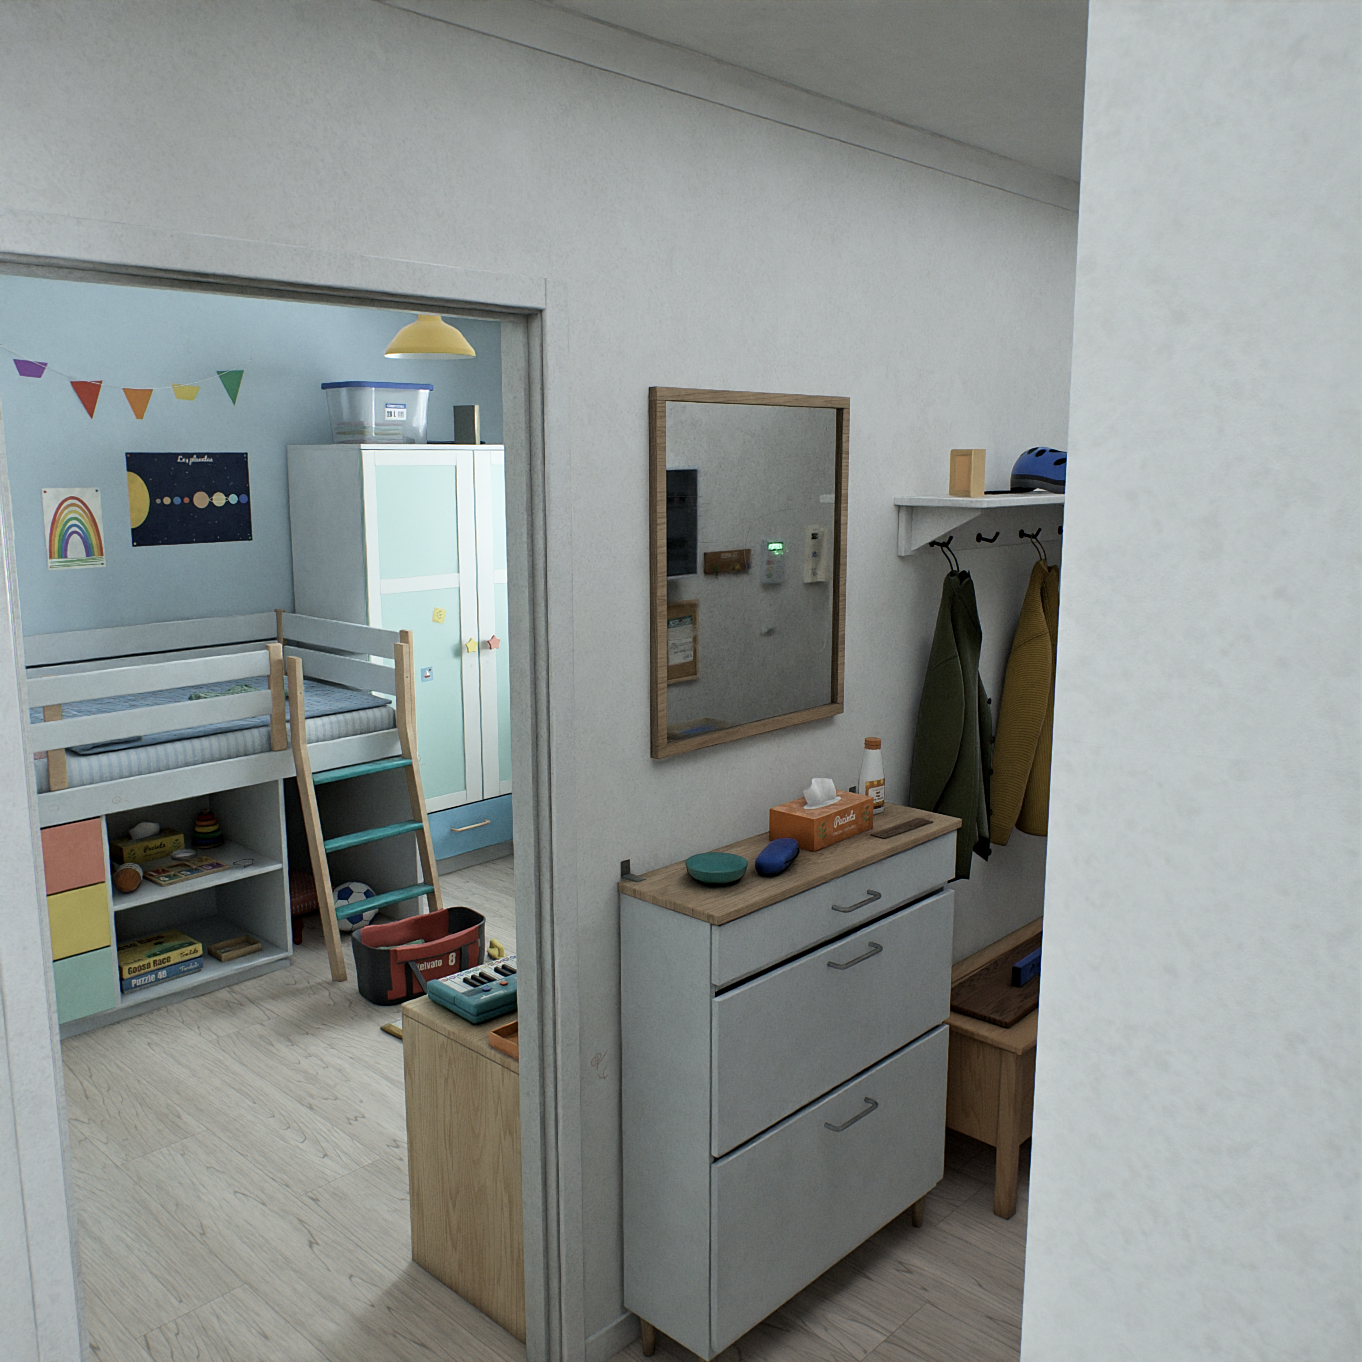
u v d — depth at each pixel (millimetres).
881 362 2814
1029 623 3281
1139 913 335
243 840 4543
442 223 1933
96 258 1556
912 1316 2637
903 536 2930
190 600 5012
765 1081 2359
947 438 3049
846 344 2712
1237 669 309
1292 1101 313
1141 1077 340
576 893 2291
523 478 2150
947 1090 3049
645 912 2329
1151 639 323
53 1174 1650
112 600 4787
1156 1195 341
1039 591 3278
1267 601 302
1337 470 288
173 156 1624
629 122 2186
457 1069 2595
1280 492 297
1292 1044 311
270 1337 2575
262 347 5109
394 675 4693
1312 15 280
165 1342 2560
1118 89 311
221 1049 3829
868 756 2781
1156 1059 336
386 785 4822
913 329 2890
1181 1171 335
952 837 2762
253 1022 4011
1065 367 3443
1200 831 320
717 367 2423
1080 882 345
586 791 2299
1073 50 2199
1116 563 327
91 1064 3733
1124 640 328
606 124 2149
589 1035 2380
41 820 3725
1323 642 294
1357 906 296
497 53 1970
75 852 3811
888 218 2770
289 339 5191
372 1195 3072
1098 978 345
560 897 2263
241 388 5064
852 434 2766
